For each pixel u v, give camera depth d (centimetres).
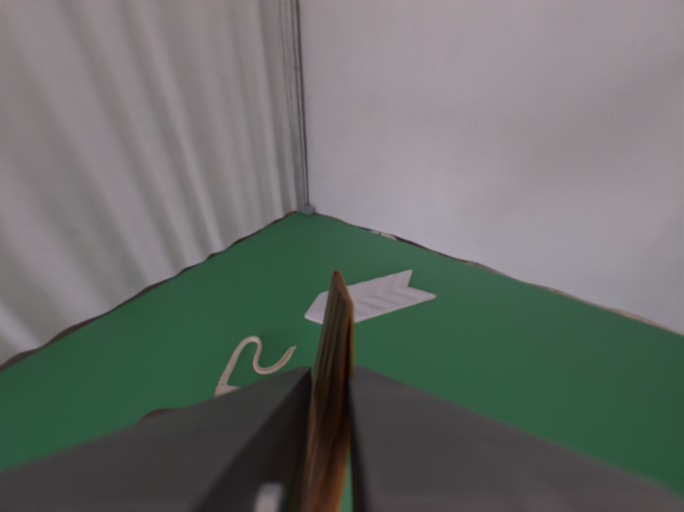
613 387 43.7
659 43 38.7
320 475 7.9
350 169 78.7
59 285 47.6
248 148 70.6
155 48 47.6
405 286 62.1
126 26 43.4
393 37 57.3
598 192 50.7
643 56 40.1
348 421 7.9
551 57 46.2
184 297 58.6
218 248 72.9
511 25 46.7
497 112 53.4
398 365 46.2
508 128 53.9
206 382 43.0
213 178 65.3
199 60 54.7
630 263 53.0
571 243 57.3
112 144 46.7
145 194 53.8
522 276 65.4
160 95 51.0
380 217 82.0
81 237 47.6
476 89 53.8
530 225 59.6
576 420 39.4
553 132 50.7
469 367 46.2
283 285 62.6
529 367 46.4
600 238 54.3
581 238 56.0
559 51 45.4
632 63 41.0
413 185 71.6
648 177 46.4
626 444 36.9
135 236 55.3
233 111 64.0
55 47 38.0
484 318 55.5
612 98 43.9
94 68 42.0
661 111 42.1
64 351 46.9
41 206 41.9
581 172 50.3
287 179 88.4
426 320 54.7
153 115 50.3
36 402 39.8
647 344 50.9
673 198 45.5
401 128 66.1
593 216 53.1
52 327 49.0
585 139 48.0
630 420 39.5
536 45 46.2
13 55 35.7
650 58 39.8
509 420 39.2
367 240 80.1
